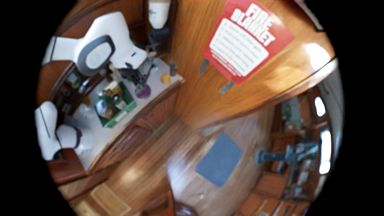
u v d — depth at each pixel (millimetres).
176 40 395
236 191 1187
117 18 95
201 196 1073
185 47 398
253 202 860
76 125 291
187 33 325
